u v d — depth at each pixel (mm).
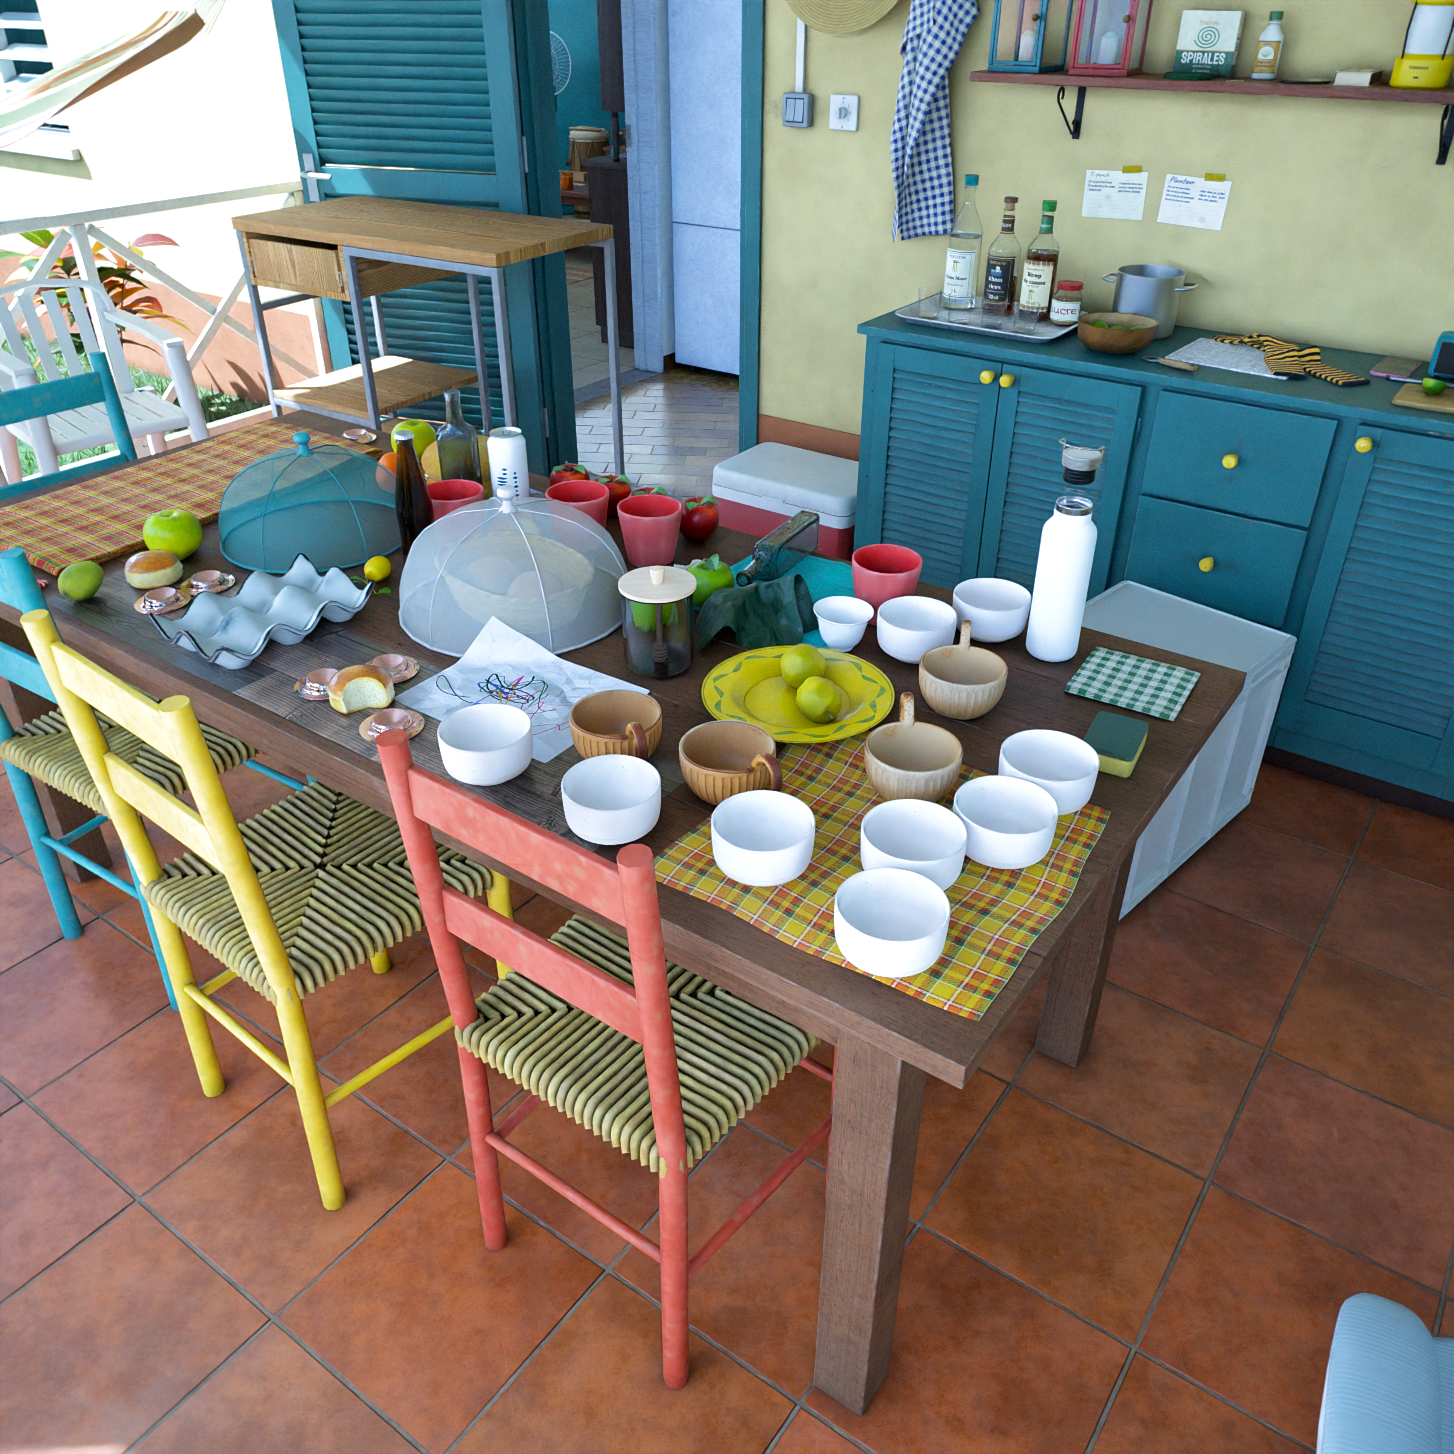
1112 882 1849
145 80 4844
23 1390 1594
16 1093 2021
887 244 3290
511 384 3273
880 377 2980
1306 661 2664
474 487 2085
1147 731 1534
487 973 2261
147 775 2023
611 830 1326
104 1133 1948
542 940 1330
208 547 2084
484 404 3999
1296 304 2769
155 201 4120
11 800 2736
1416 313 2638
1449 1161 1900
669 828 1397
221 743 2100
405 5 3727
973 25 2918
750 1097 1452
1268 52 2533
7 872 2516
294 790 2768
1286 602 2636
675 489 4385
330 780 1686
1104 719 1538
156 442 4127
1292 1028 2140
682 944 1262
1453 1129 1954
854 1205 1368
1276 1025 2150
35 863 2541
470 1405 1577
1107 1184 1865
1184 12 2610
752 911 1271
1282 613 2651
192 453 2440
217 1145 1928
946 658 1646
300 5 3834
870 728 1582
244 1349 1642
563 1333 1661
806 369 3613
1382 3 2442
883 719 1601
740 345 3714
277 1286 1721
